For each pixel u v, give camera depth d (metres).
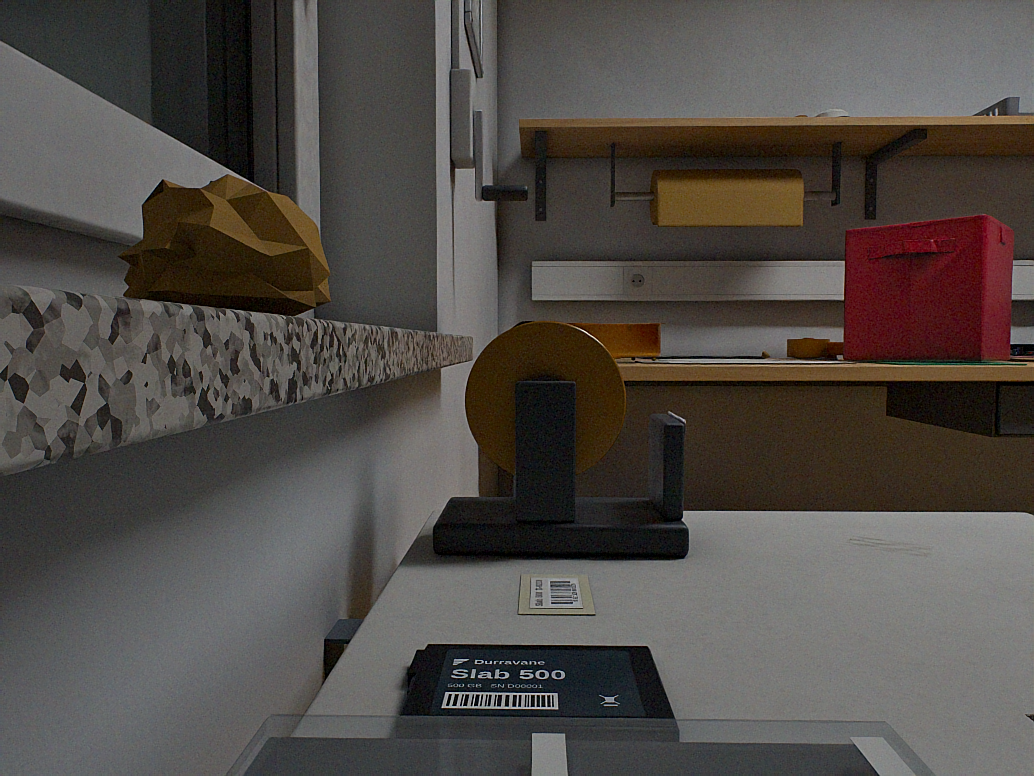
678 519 0.488
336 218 0.859
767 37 2.078
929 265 1.466
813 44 2.076
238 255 0.324
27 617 0.171
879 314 1.534
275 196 0.344
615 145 1.971
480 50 1.388
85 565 0.193
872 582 0.429
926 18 2.065
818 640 0.345
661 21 2.082
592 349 0.492
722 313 2.123
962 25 2.064
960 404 1.530
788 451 2.140
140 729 0.220
